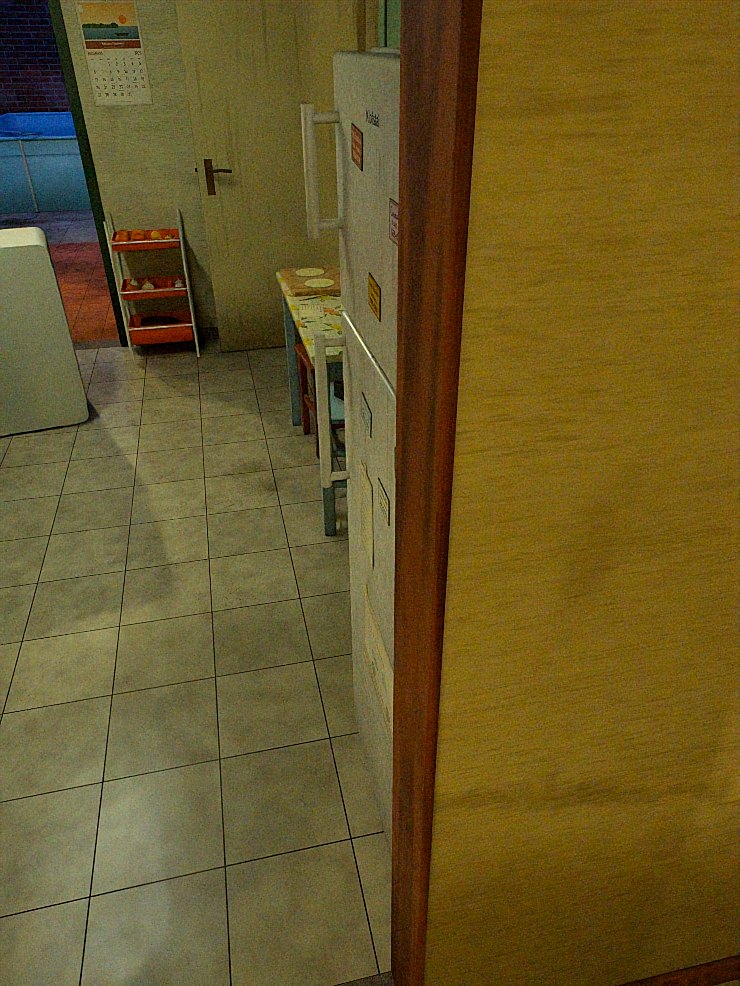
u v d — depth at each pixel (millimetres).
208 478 3177
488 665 851
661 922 1308
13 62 10252
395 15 1489
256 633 2347
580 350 654
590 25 518
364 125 1013
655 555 815
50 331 3360
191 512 2951
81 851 1733
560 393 674
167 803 1834
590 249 605
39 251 3182
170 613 2435
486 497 719
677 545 814
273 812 1808
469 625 809
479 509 725
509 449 695
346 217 1222
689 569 839
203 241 4326
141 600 2494
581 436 705
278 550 2725
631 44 530
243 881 1664
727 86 561
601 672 903
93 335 4722
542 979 1325
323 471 1519
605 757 1002
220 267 4164
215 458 3328
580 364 662
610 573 814
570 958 1306
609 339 655
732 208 614
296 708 2084
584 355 658
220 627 2374
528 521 748
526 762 969
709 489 779
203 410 3758
